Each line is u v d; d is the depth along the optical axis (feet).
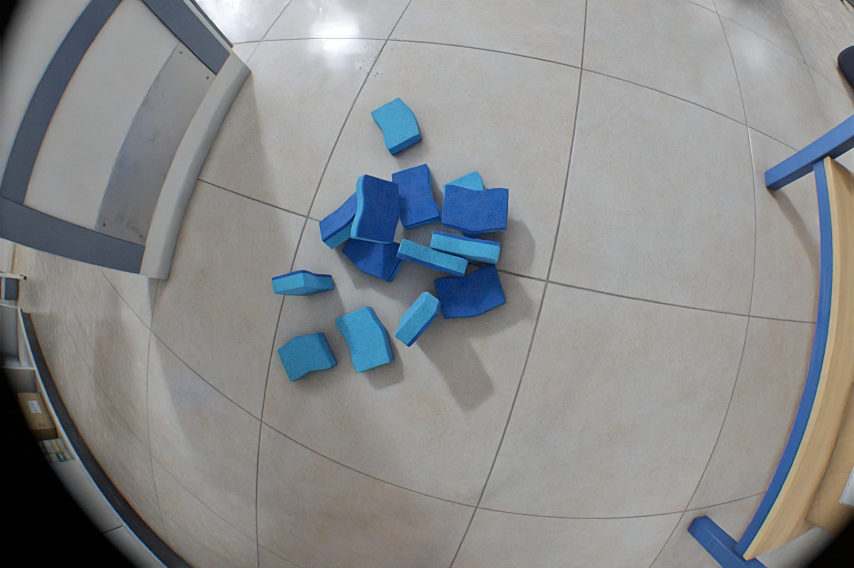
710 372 1.399
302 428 1.453
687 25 2.178
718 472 1.142
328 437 1.437
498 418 1.451
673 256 1.637
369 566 1.081
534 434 1.406
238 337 1.635
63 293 1.788
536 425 1.423
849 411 0.575
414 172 1.788
